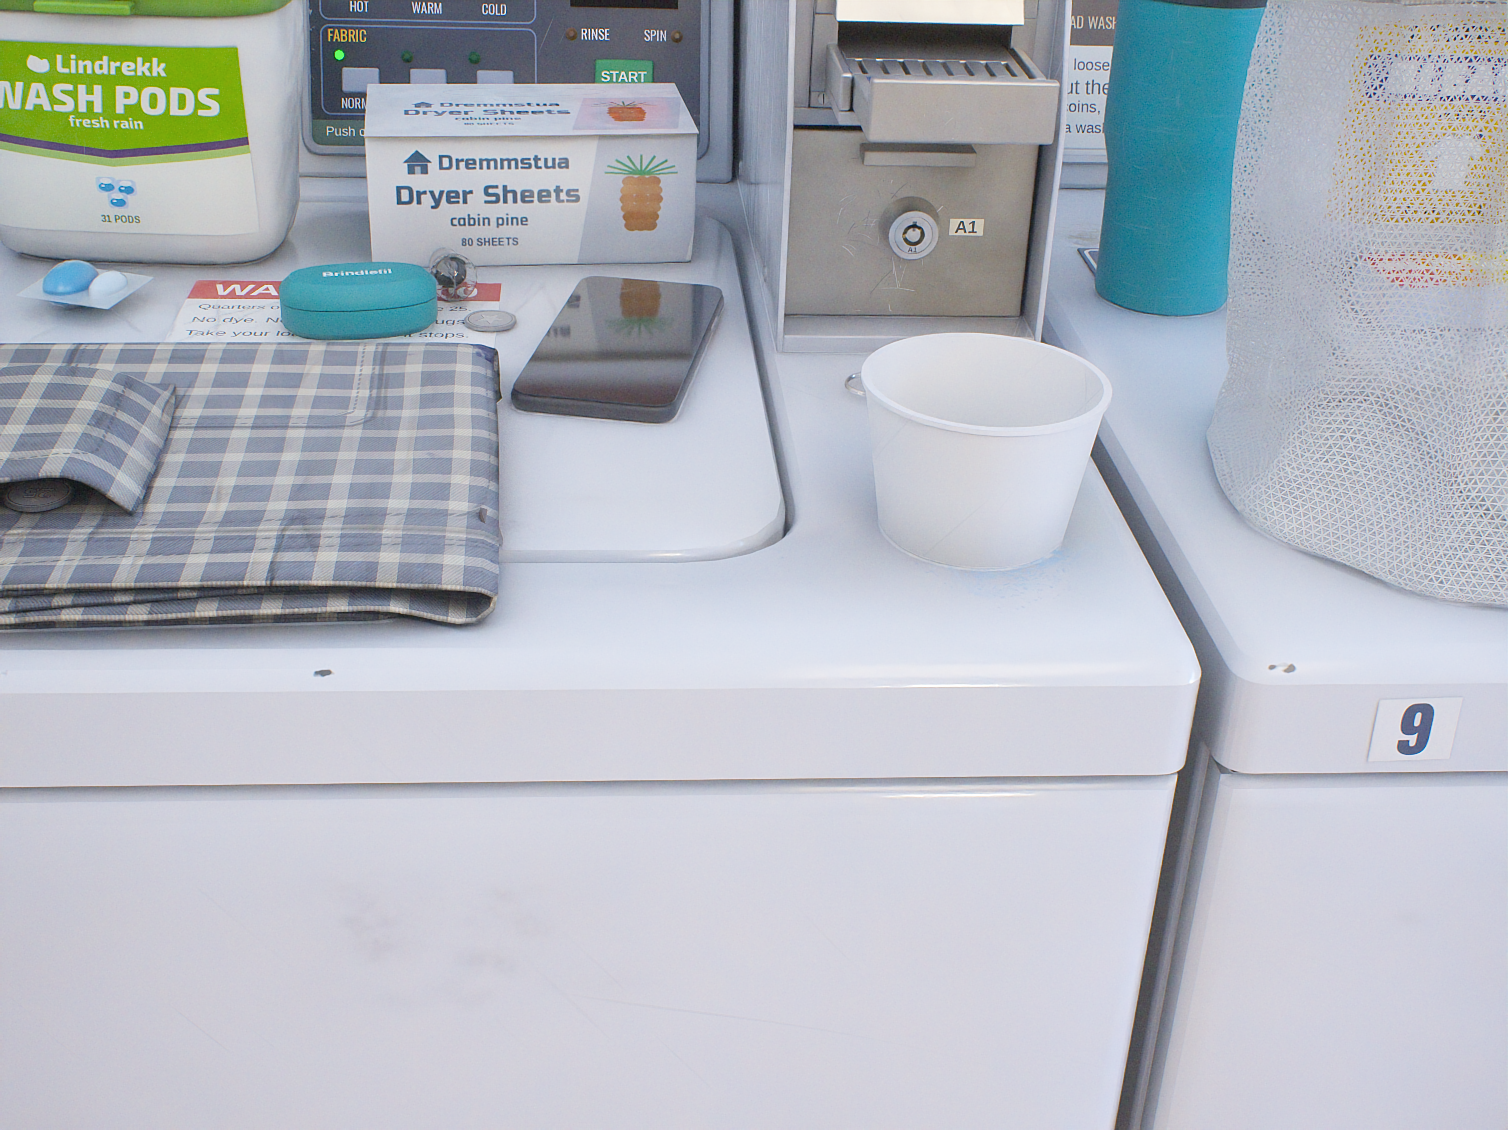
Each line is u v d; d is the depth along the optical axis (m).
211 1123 0.717
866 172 0.865
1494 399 0.671
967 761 0.660
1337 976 0.723
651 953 0.693
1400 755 0.672
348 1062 0.708
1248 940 0.711
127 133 0.901
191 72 0.885
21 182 0.916
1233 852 0.691
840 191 0.869
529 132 0.933
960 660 0.645
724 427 0.799
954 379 0.743
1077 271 0.994
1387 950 0.718
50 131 0.900
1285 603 0.685
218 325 0.876
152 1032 0.694
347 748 0.639
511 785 0.659
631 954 0.692
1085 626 0.664
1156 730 0.659
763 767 0.655
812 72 0.841
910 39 0.854
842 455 0.782
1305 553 0.720
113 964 0.677
